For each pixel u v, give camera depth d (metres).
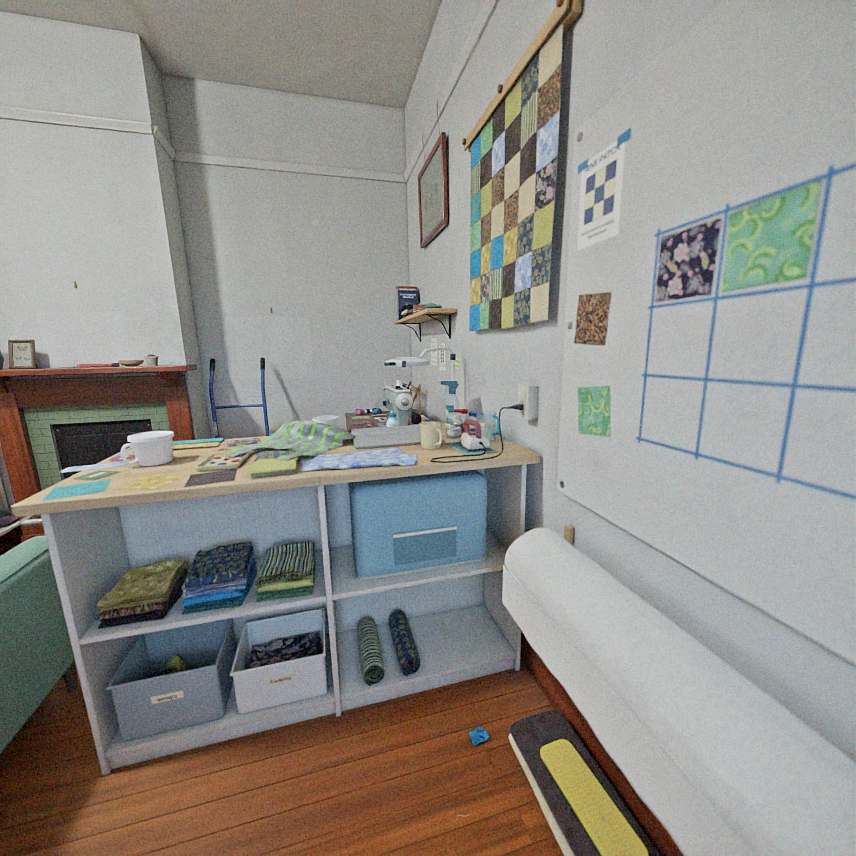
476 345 1.823
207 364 2.773
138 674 1.295
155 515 1.349
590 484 1.046
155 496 1.030
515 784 1.112
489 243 1.534
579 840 0.903
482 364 1.771
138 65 2.126
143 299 2.334
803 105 0.543
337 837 0.998
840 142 0.508
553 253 1.186
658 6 0.783
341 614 1.607
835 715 0.584
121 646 1.272
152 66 2.268
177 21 2.028
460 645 1.533
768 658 0.670
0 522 2.432
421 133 2.434
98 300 2.277
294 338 2.893
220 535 1.419
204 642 1.417
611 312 0.926
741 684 0.583
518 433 1.486
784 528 0.603
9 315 2.183
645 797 0.627
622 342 0.899
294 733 1.273
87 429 2.394
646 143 0.797
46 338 2.246
